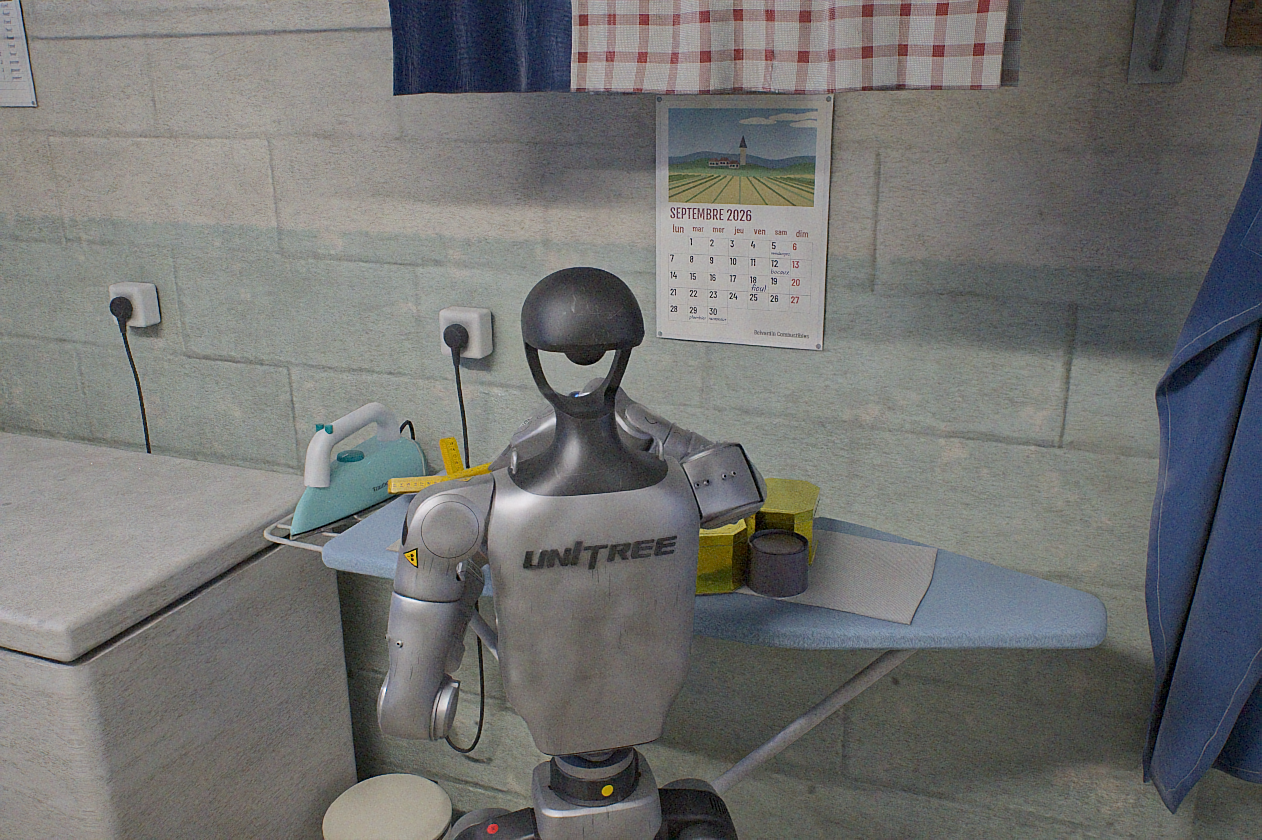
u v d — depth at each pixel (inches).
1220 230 52.65
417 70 56.48
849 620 49.87
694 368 64.89
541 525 39.38
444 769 81.59
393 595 40.46
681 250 62.80
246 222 74.17
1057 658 61.73
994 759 64.88
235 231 74.72
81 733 54.84
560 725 42.22
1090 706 61.82
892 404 60.97
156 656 58.47
